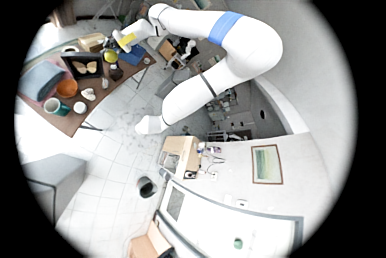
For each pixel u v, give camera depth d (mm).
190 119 2287
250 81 1869
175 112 179
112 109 744
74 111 145
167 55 1675
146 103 1225
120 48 176
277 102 623
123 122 401
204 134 2906
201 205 601
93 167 392
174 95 160
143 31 126
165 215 662
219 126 3779
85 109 189
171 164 1074
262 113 1475
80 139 352
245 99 2587
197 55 1812
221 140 3232
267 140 556
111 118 721
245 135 2556
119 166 658
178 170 759
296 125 338
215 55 1662
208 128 3380
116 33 90
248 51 55
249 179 473
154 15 81
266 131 1426
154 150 1173
